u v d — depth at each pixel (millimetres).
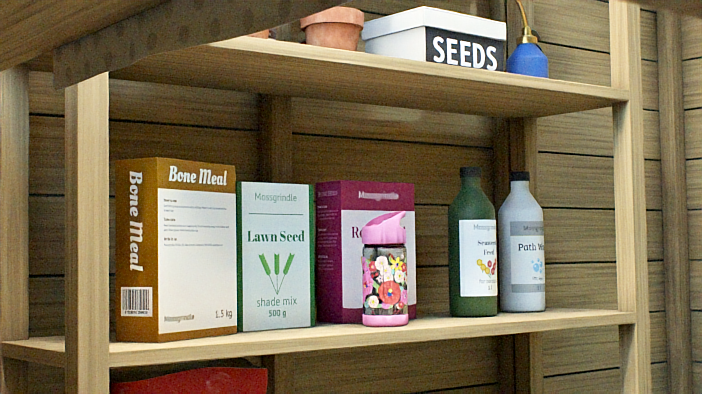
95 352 1216
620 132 1889
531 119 2089
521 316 1781
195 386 1399
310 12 733
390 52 1702
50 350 1270
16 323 1417
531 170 2081
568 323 1741
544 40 2261
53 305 1543
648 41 2496
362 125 1930
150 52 908
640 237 1874
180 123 1693
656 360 2450
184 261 1381
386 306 1566
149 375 1477
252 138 1778
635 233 1865
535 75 1907
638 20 1904
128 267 1361
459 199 1802
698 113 2468
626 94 1872
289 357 1748
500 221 1931
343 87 1680
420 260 2003
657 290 2466
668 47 2486
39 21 941
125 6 890
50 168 1552
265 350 1364
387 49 1708
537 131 2231
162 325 1338
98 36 1002
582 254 2303
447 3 2084
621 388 1875
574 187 2298
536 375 2058
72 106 1230
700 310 2457
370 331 1486
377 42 1727
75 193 1218
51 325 1540
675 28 2492
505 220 1917
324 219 1696
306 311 1593
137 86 1648
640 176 1883
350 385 1881
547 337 2217
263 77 1575
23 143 1437
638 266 1866
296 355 1811
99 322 1221
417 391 1981
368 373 1908
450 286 1806
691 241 2475
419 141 2018
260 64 1467
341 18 1578
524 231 1900
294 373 1753
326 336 1427
